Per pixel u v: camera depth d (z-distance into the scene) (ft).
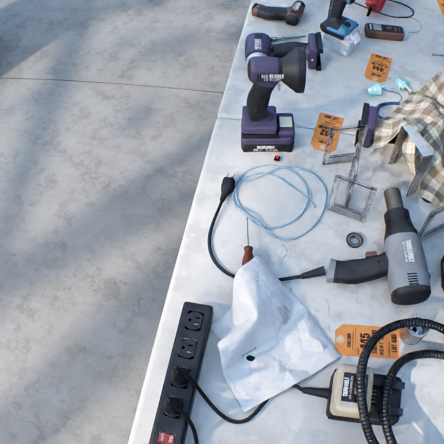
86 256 5.915
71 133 7.047
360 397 2.279
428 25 4.393
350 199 3.295
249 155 3.532
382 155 3.496
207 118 7.078
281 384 2.608
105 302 5.577
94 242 6.019
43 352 5.257
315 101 3.814
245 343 2.640
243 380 2.641
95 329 5.399
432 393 2.558
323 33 4.083
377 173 3.408
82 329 5.402
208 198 3.341
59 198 6.408
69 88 7.604
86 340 5.330
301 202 3.296
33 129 7.143
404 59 4.095
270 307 2.759
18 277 5.784
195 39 8.135
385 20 4.429
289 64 2.912
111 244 5.994
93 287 5.685
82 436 4.743
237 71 4.038
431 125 3.318
